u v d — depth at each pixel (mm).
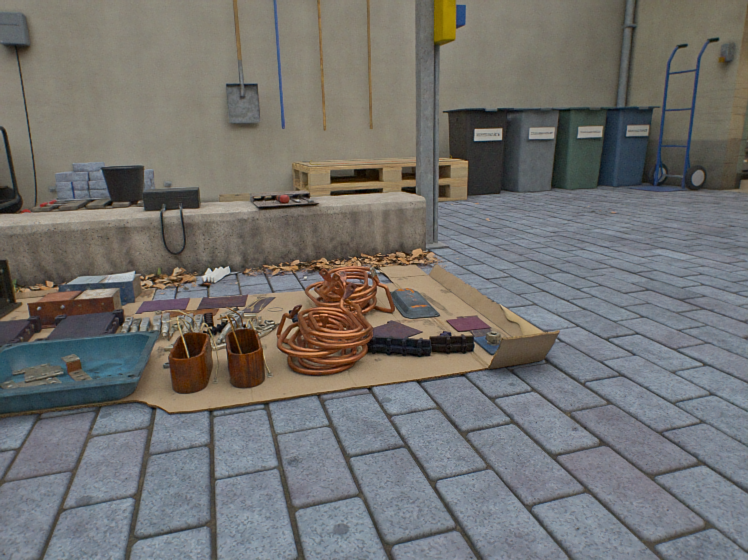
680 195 4055
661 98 4766
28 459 884
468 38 4668
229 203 2234
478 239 2599
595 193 4305
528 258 2197
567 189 4642
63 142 3968
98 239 1927
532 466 833
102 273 1957
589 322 1442
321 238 2167
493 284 1825
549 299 1650
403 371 1160
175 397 1067
